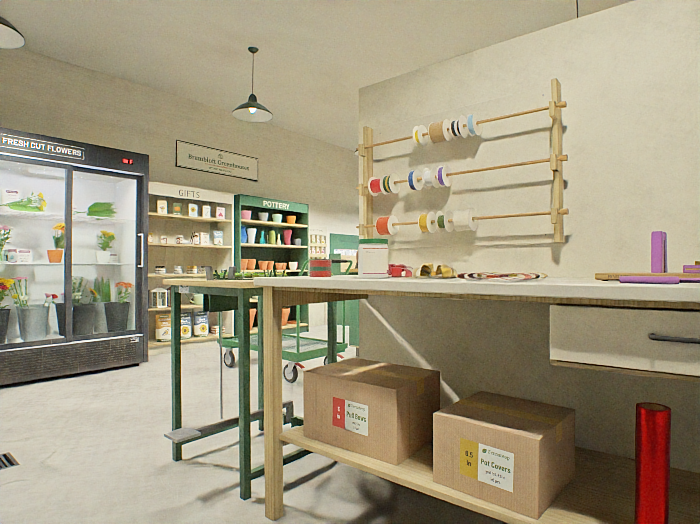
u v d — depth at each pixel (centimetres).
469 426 116.2
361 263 143.3
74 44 390.8
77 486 181.1
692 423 126.3
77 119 433.4
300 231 641.1
